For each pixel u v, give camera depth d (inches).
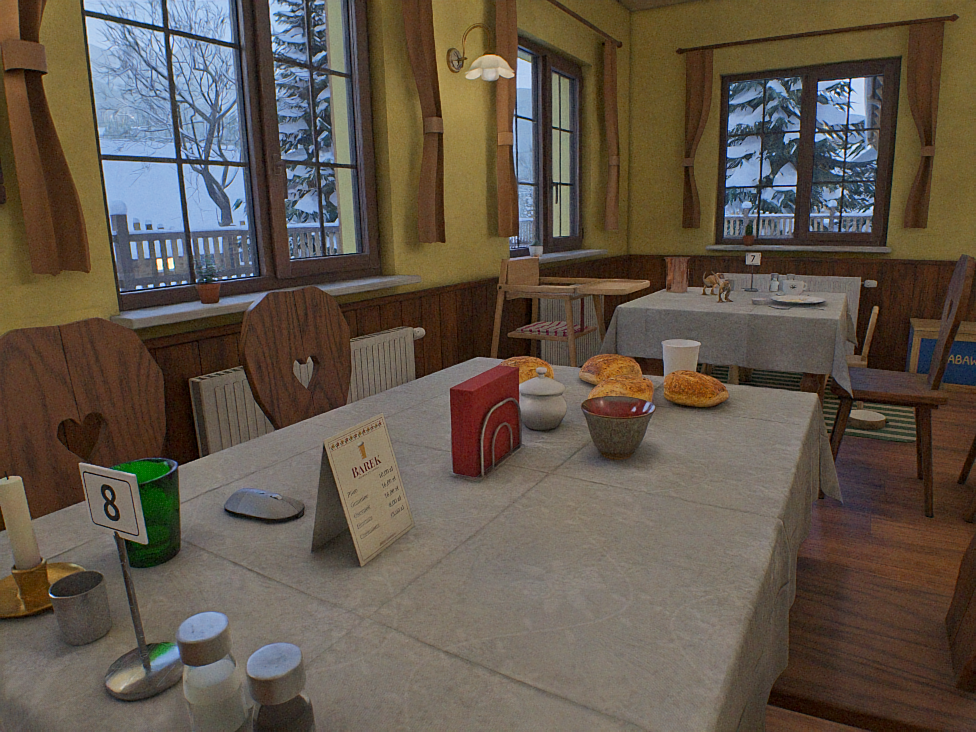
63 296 61.06
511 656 19.70
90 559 25.88
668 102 186.79
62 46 58.13
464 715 17.29
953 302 85.54
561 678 18.65
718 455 35.92
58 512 30.35
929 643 35.45
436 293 114.04
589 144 170.73
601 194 179.88
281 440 40.43
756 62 171.76
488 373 35.93
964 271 82.28
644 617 21.45
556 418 40.60
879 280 166.69
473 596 23.01
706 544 26.16
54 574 24.40
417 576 24.43
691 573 24.04
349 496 25.25
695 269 192.63
